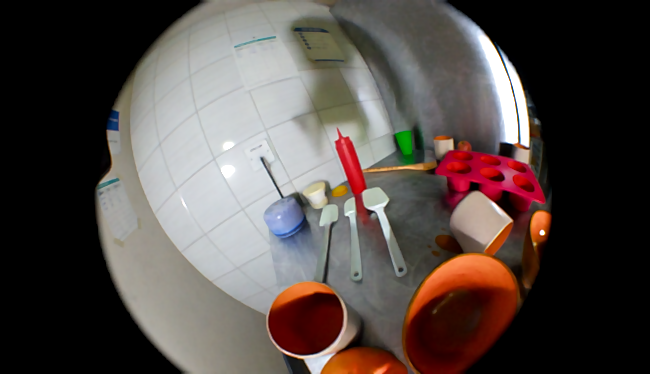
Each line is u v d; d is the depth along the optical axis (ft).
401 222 0.727
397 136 1.596
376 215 0.893
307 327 0.367
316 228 1.049
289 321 0.324
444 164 0.753
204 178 1.020
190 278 0.848
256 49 0.799
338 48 1.208
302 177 1.518
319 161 1.564
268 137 1.247
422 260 0.452
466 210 0.310
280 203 1.106
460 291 0.189
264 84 1.041
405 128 1.705
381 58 1.144
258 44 0.771
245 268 1.418
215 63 0.640
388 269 0.510
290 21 0.725
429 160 1.233
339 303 0.441
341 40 1.167
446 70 0.564
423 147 1.600
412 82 1.091
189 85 0.585
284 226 1.015
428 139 1.447
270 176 1.318
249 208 1.322
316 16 0.792
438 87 0.831
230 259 1.304
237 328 0.900
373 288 0.459
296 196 1.538
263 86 1.048
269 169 1.334
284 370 0.611
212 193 1.095
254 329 1.150
